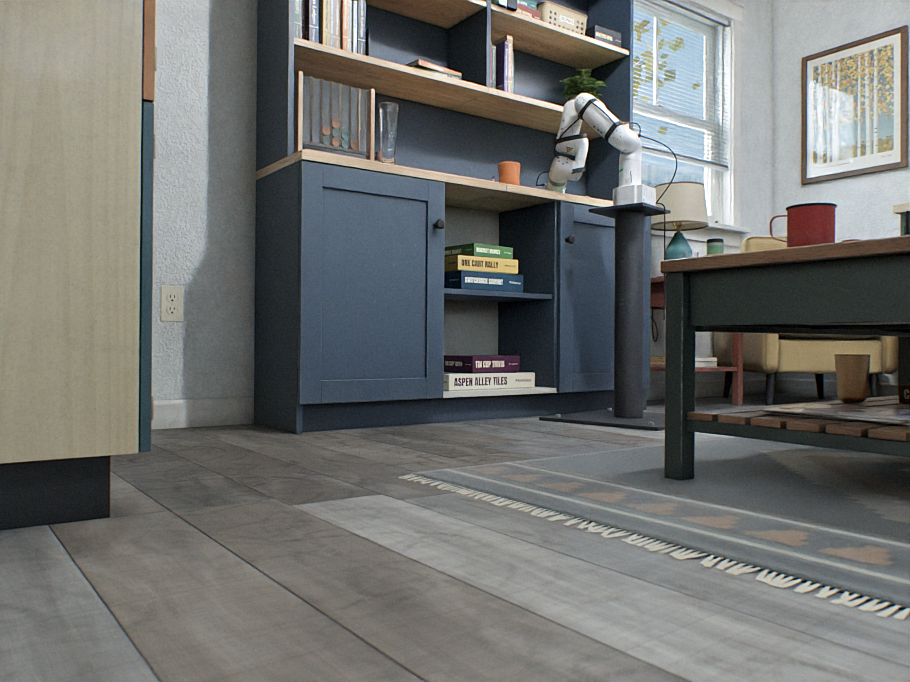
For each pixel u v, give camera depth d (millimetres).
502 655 680
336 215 2346
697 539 1068
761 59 4357
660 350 3835
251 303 2578
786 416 1440
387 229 2454
